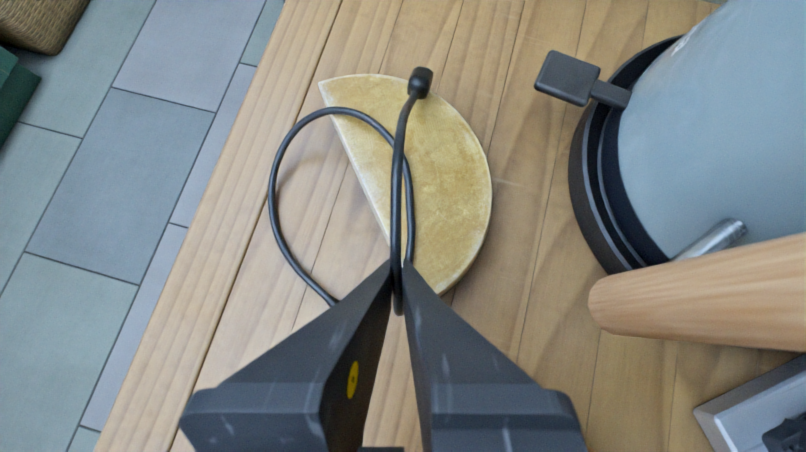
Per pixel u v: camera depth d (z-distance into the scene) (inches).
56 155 48.96
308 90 9.74
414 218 7.52
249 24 53.44
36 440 40.63
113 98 50.88
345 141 8.05
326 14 10.30
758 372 7.86
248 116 9.58
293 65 9.92
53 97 51.12
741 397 7.31
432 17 10.21
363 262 8.59
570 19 10.10
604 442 7.59
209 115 49.95
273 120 9.53
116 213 46.82
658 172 6.56
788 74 4.54
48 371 42.36
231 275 8.58
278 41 10.12
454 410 2.77
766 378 7.58
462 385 2.94
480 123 9.40
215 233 8.83
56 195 47.57
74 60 52.52
